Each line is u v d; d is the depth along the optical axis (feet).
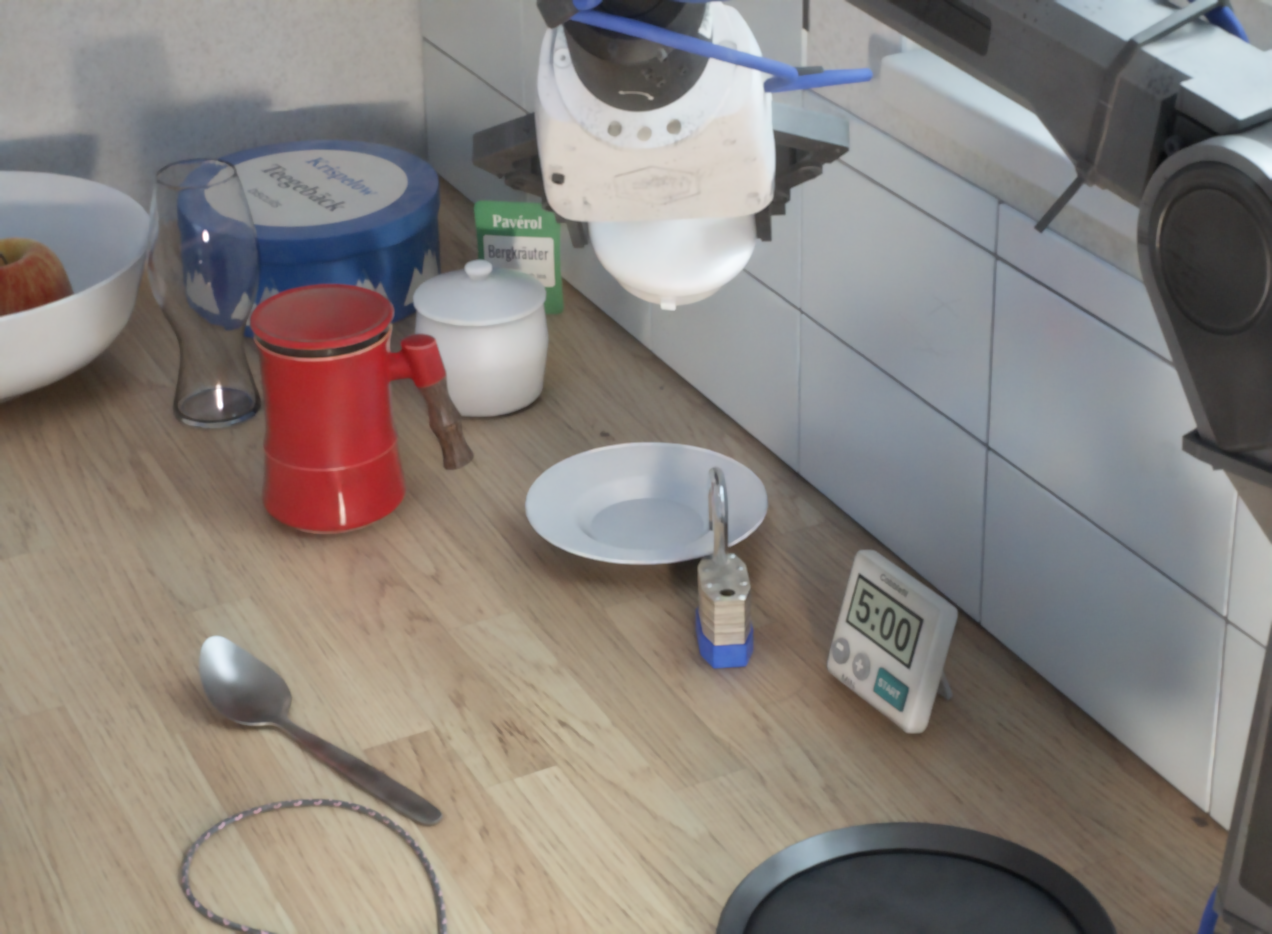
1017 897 3.729
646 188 3.490
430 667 4.432
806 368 4.923
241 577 4.727
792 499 4.962
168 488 5.050
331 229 5.607
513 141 3.547
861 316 4.685
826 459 4.921
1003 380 4.284
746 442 5.186
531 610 4.600
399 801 4.065
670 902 3.823
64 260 5.788
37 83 6.063
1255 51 2.495
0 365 5.139
